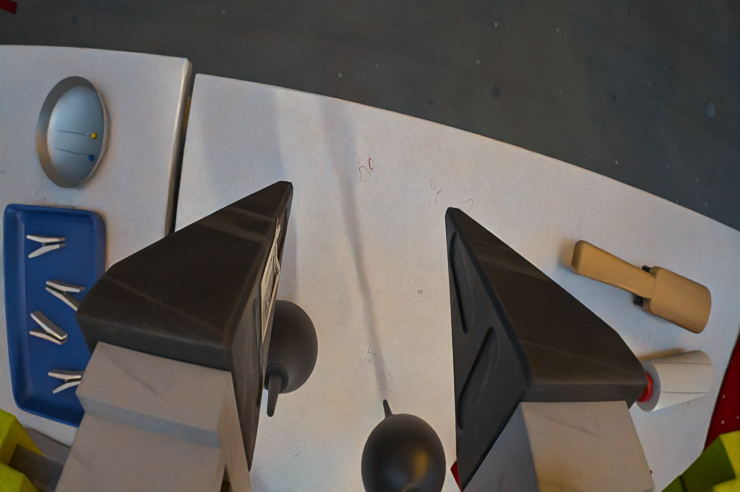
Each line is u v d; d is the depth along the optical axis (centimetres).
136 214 31.3
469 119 124.7
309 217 32.8
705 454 5.5
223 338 5.1
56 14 108.1
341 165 32.7
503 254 8.7
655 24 129.7
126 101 30.5
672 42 131.1
